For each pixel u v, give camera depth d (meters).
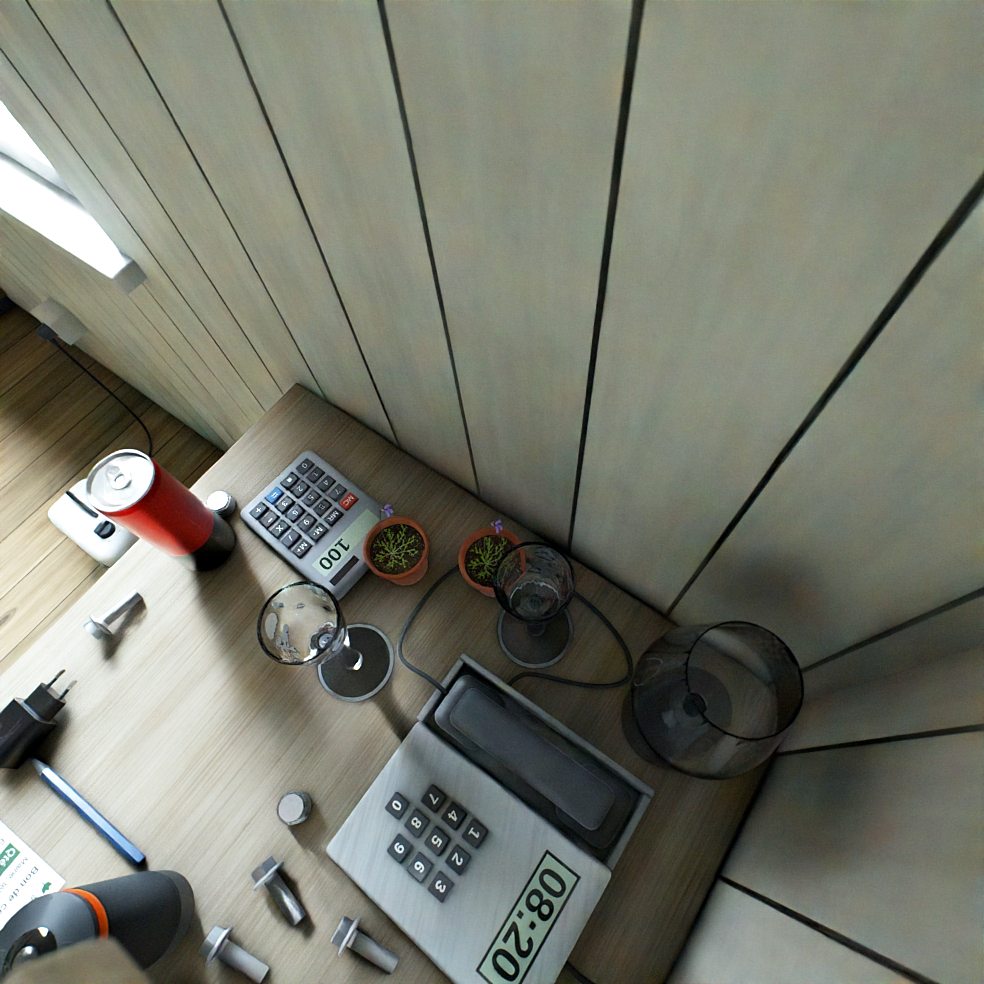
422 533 0.576
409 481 0.660
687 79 0.195
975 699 0.308
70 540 1.634
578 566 0.612
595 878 0.448
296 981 0.476
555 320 0.335
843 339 0.235
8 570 1.604
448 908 0.453
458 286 0.366
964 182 0.172
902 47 0.158
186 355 1.005
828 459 0.291
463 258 0.341
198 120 0.398
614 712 0.552
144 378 1.542
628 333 0.307
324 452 0.680
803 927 0.336
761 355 0.266
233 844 0.518
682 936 0.479
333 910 0.495
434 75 0.254
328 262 0.443
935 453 0.250
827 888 0.335
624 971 0.471
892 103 0.168
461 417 0.517
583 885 0.447
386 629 0.592
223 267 0.581
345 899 0.498
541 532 0.622
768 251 0.225
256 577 0.620
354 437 0.687
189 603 0.611
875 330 0.238
